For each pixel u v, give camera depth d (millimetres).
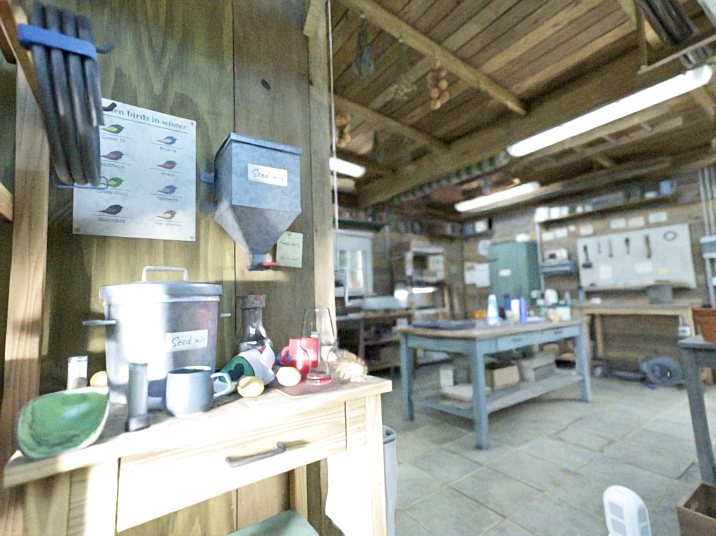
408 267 5031
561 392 3612
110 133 984
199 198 1106
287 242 1267
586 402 3264
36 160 811
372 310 4730
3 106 869
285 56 1337
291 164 1068
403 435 2639
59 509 499
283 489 1175
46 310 874
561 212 5088
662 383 3737
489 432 2631
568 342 4807
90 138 551
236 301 1144
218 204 1088
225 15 1214
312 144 1369
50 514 494
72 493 512
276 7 1334
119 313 735
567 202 5023
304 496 1151
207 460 613
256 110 1247
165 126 1067
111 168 977
